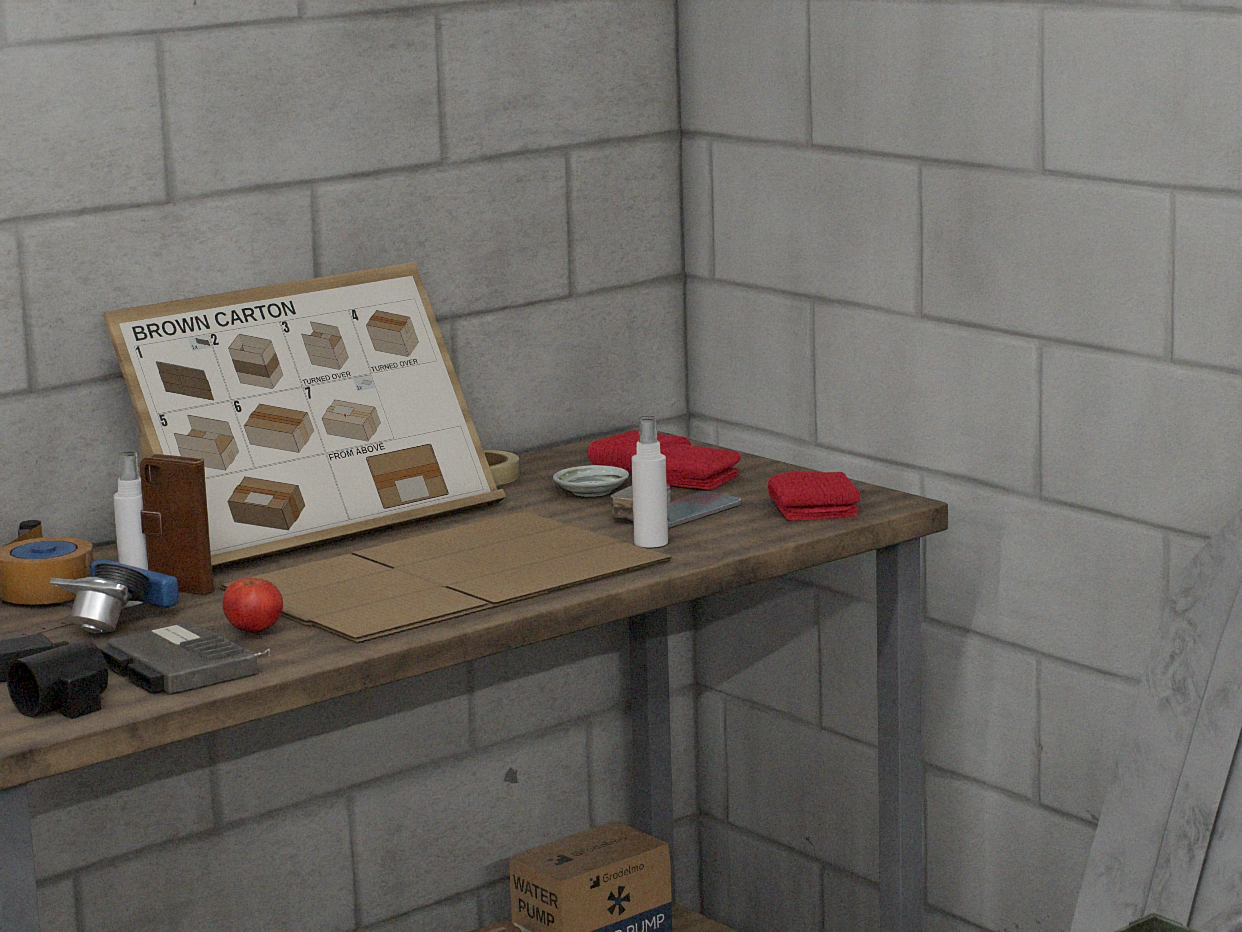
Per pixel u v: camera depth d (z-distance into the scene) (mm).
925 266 3365
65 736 2539
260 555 3103
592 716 3773
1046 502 3278
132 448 3225
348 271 3380
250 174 3264
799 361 3587
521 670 3672
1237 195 2965
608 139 3611
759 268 3617
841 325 3508
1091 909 3033
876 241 3428
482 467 3323
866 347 3477
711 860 3939
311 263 3342
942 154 3307
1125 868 3006
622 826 3655
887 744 3344
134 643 2744
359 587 2966
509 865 3568
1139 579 3178
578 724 3756
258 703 2668
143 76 3149
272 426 3178
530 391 3599
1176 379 3078
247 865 3436
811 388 3581
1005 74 3201
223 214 3250
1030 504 3297
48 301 3120
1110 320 3140
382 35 3351
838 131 3446
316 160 3321
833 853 3716
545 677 3702
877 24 3356
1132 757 3003
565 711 3736
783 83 3512
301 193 3315
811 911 3777
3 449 3116
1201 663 2941
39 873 3245
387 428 3266
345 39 3318
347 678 2733
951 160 3298
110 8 3107
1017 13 3169
